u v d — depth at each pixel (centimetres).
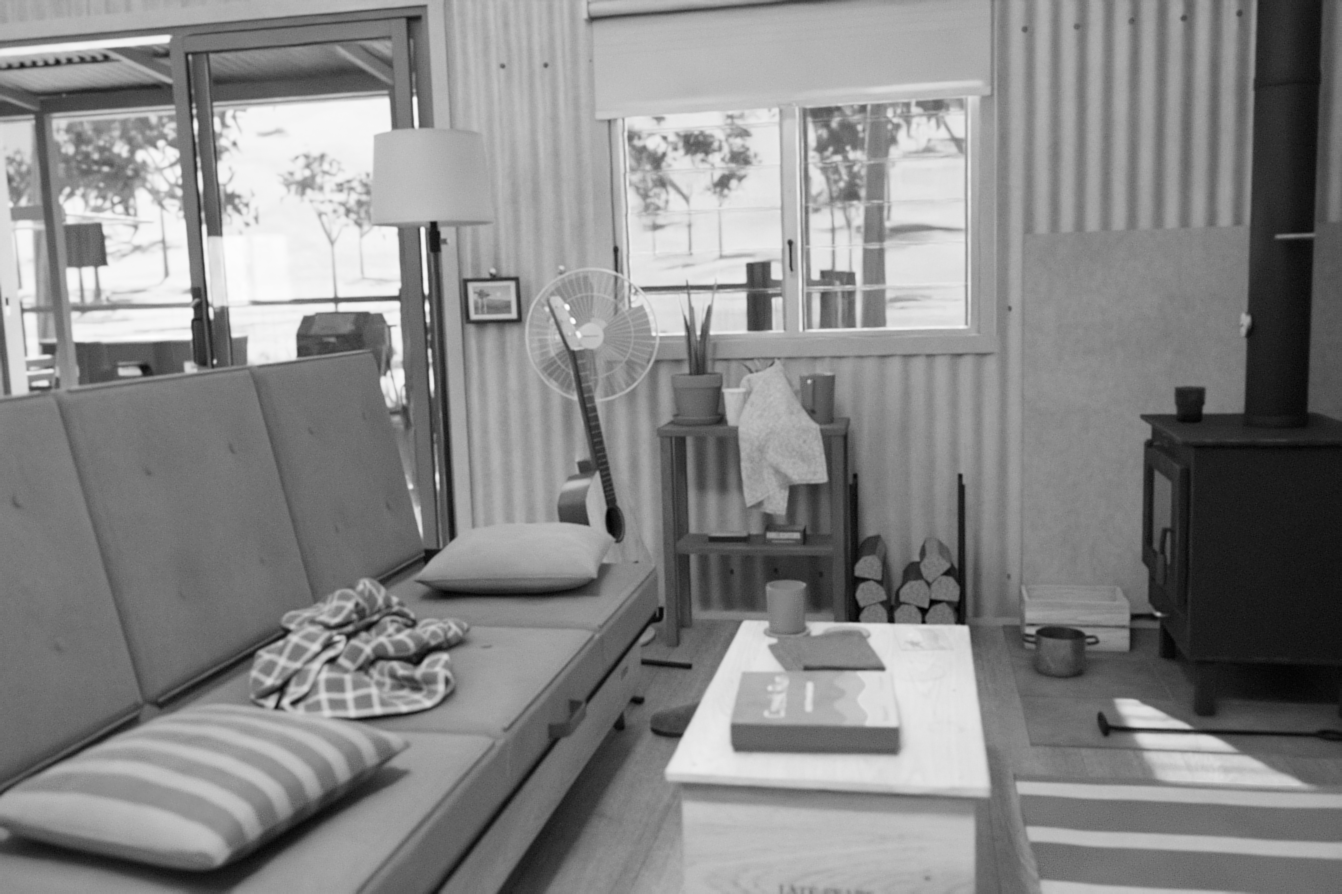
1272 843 239.6
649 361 408.5
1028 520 387.2
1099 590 381.0
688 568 403.4
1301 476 294.5
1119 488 380.3
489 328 419.1
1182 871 229.6
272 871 151.7
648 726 316.0
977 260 386.8
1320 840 240.1
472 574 278.8
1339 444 290.3
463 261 418.1
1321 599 297.4
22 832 156.2
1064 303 376.0
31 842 162.0
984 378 388.6
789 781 181.1
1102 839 243.6
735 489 408.8
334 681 208.9
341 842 158.9
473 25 405.9
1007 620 395.6
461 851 181.7
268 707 208.0
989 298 383.1
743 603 413.1
